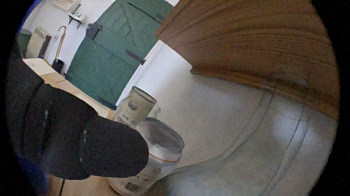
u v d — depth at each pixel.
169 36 0.203
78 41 0.868
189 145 0.181
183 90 0.305
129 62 1.221
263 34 0.061
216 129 0.156
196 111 0.217
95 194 0.062
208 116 0.184
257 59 0.097
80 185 0.058
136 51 1.211
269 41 0.061
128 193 0.080
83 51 0.960
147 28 1.180
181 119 0.243
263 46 0.073
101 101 1.213
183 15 0.113
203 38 0.141
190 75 0.318
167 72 0.516
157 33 0.219
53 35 0.625
